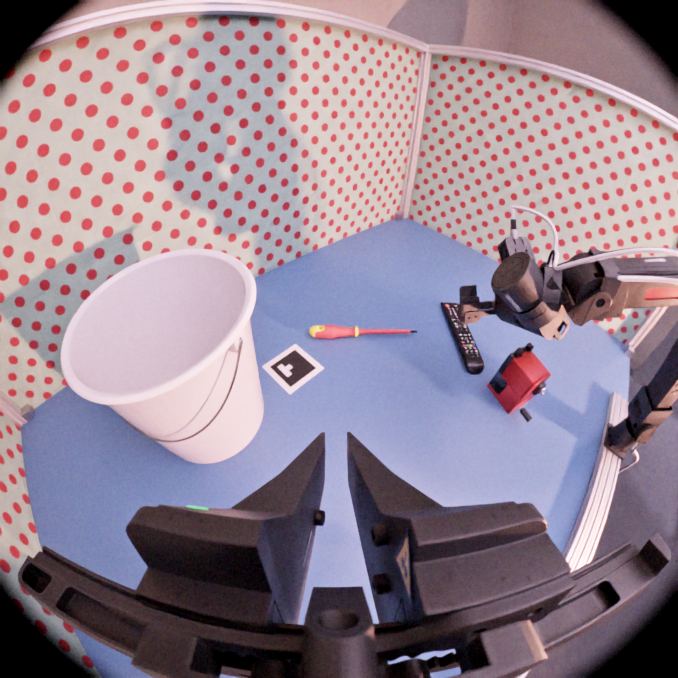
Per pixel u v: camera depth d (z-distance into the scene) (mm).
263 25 364
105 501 347
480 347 642
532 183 700
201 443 359
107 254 453
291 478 79
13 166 217
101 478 374
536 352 637
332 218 879
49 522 283
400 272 840
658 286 200
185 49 313
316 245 901
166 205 497
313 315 693
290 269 826
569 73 404
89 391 220
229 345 276
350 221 948
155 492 380
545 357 626
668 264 196
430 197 1006
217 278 421
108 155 349
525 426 496
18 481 292
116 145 350
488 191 826
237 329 288
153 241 520
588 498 361
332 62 524
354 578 321
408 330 643
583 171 558
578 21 704
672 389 266
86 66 213
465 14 825
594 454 436
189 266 414
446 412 521
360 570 329
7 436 326
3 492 231
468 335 640
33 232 307
